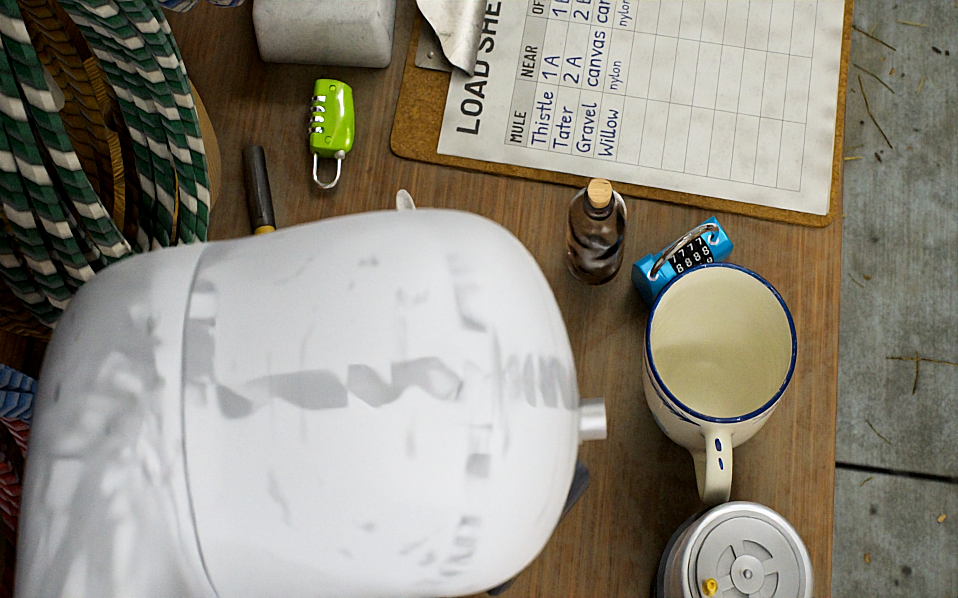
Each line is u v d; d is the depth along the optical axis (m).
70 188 0.497
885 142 1.771
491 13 0.949
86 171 0.644
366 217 0.273
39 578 0.256
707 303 0.811
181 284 0.274
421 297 0.254
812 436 0.838
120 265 0.289
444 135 0.920
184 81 0.603
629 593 0.813
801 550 0.703
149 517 0.259
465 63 0.927
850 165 1.764
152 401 0.262
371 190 0.914
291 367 0.255
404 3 0.961
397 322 0.253
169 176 0.648
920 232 1.726
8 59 0.451
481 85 0.930
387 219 0.270
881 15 1.834
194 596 0.273
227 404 0.259
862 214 1.740
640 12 0.941
